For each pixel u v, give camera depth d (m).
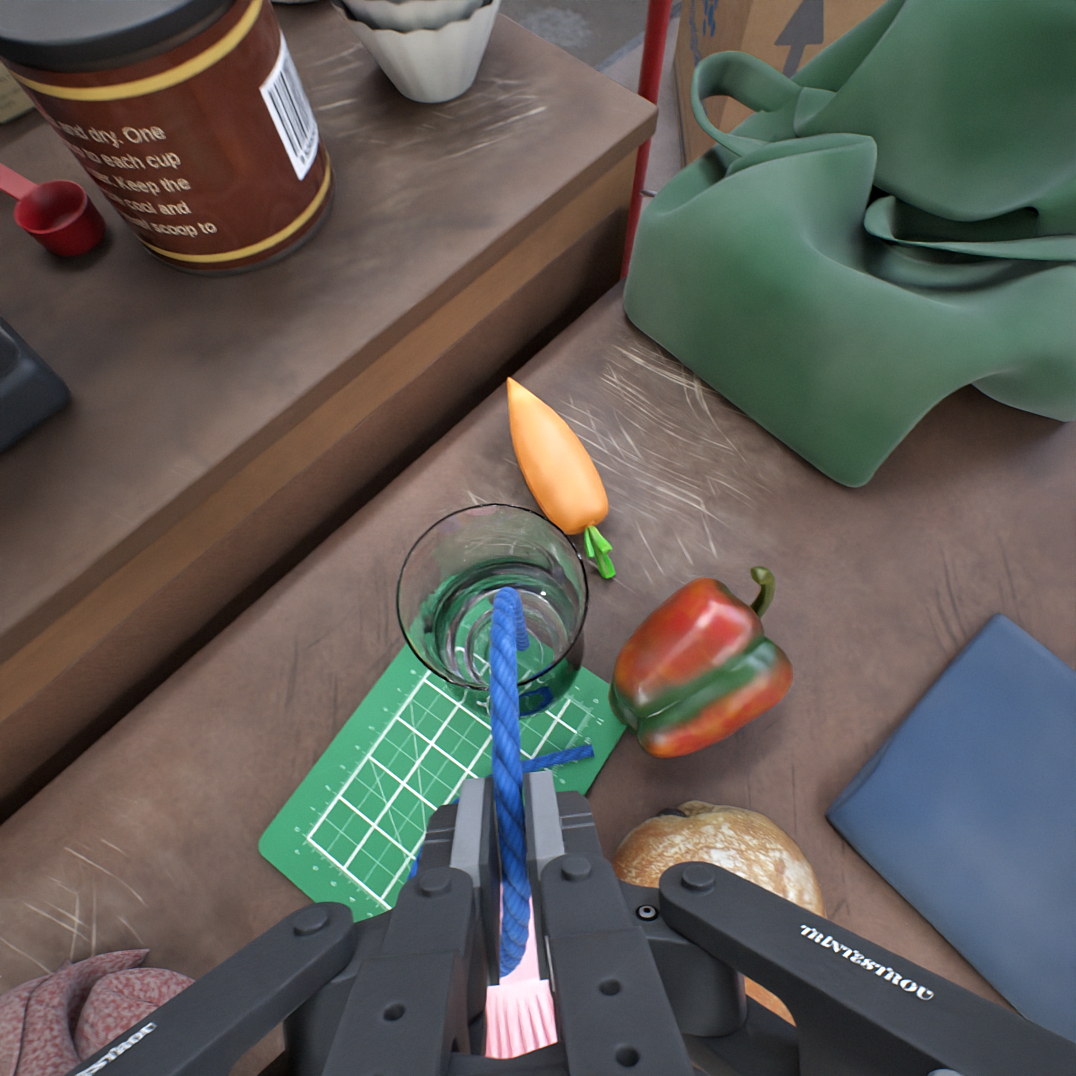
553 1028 0.251
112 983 0.310
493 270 0.391
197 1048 0.076
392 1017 0.074
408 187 0.387
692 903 0.094
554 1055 0.073
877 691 0.364
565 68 0.420
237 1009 0.082
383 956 0.083
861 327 0.344
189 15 0.255
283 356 0.345
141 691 0.414
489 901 0.111
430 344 0.394
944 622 0.376
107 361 0.348
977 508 0.401
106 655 0.363
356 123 0.409
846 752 0.353
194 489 0.323
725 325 0.392
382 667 0.380
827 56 0.495
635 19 1.800
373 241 0.372
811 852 0.336
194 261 0.355
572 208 0.410
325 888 0.335
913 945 0.319
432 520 0.414
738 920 0.089
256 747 0.367
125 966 0.324
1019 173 0.414
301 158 0.342
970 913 0.309
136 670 0.394
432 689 0.370
